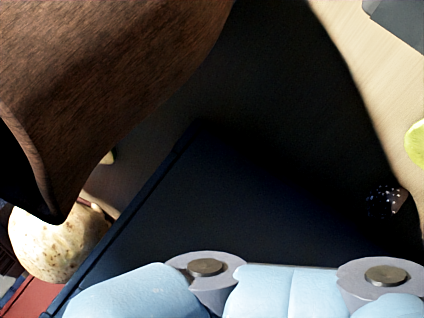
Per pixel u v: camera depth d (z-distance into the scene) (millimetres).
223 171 512
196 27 335
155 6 313
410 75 384
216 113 518
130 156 647
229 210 499
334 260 500
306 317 83
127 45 308
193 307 84
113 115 317
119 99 315
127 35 307
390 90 402
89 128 307
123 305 80
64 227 725
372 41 382
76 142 303
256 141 517
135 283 84
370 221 513
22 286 841
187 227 485
